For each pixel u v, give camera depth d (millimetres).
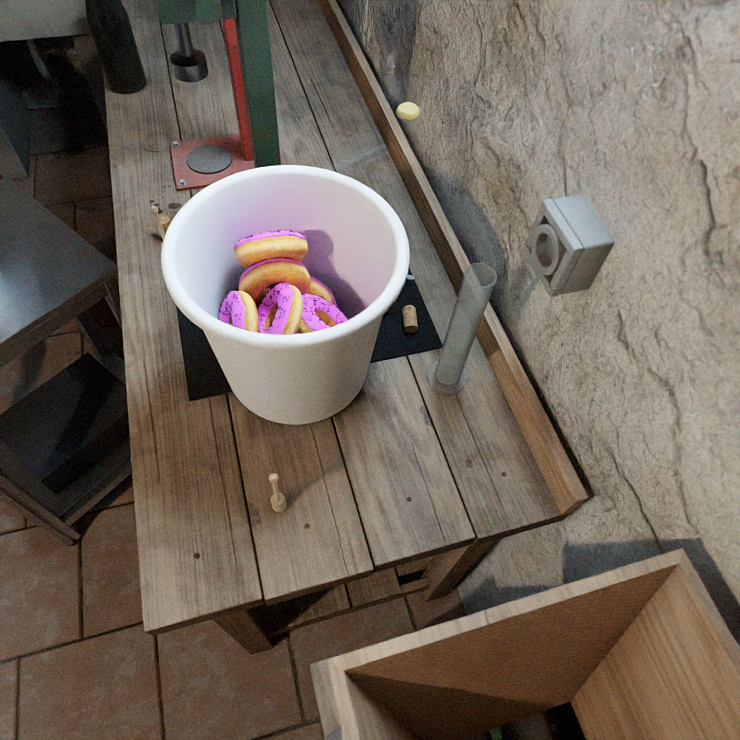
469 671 550
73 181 2355
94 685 1393
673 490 618
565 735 693
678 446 597
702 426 562
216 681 1411
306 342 609
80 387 1553
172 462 820
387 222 723
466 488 823
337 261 861
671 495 623
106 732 1343
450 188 1045
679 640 549
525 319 871
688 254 536
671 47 502
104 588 1513
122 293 982
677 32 493
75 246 1124
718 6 448
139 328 944
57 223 1155
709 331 532
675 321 568
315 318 784
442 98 1006
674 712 552
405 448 852
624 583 542
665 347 587
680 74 496
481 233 959
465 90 914
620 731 602
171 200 1113
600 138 620
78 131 2531
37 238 1130
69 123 2559
